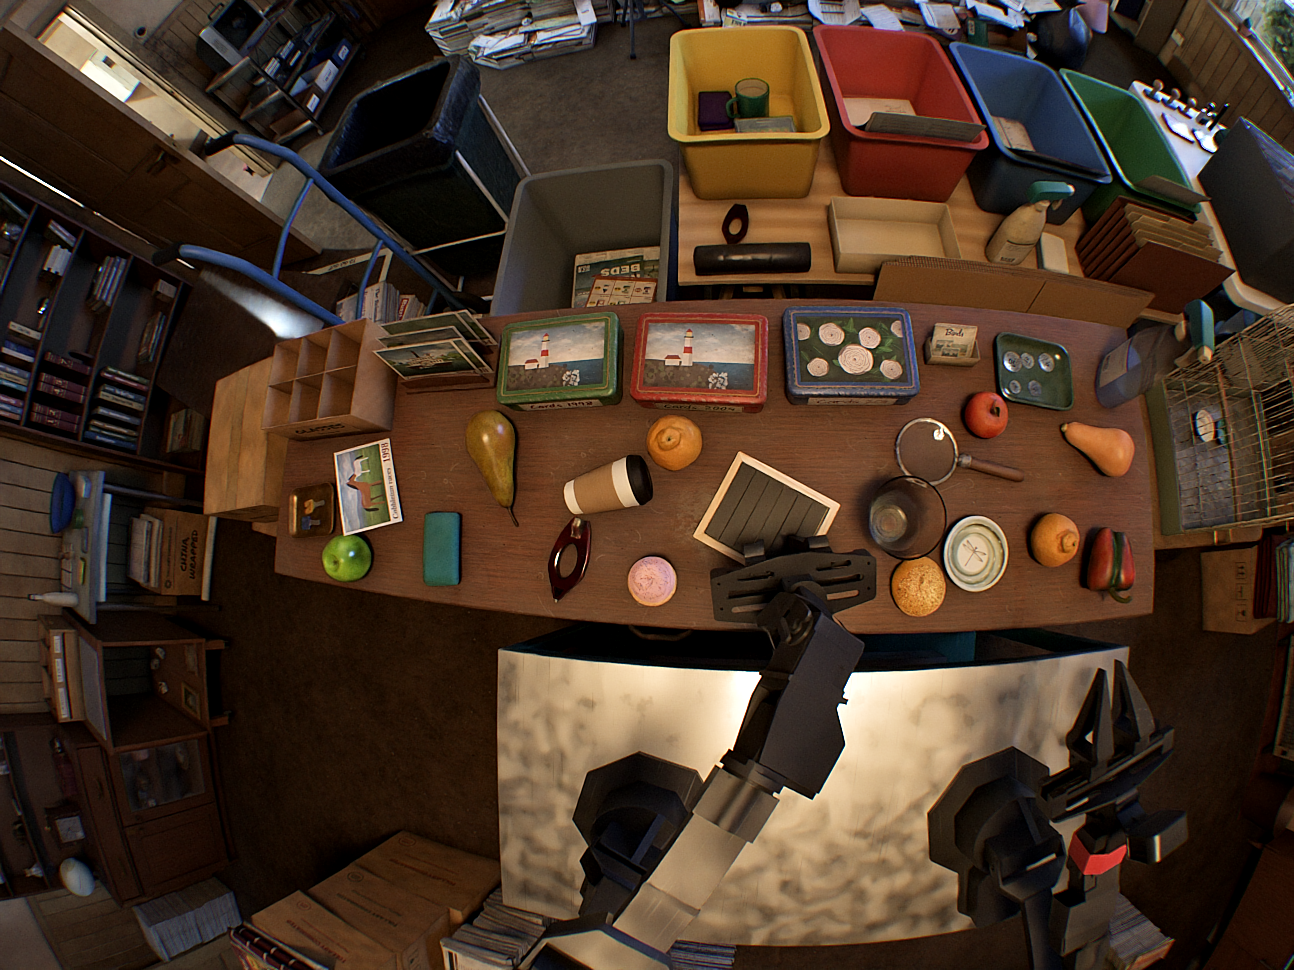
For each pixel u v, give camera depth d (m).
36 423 1.051
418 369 0.742
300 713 1.652
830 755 0.283
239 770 1.705
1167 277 0.579
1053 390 0.557
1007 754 0.509
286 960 0.629
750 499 0.617
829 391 0.591
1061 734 0.496
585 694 0.671
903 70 0.826
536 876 0.636
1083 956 0.187
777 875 0.562
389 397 0.781
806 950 1.104
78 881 0.688
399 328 0.707
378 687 1.582
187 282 1.720
